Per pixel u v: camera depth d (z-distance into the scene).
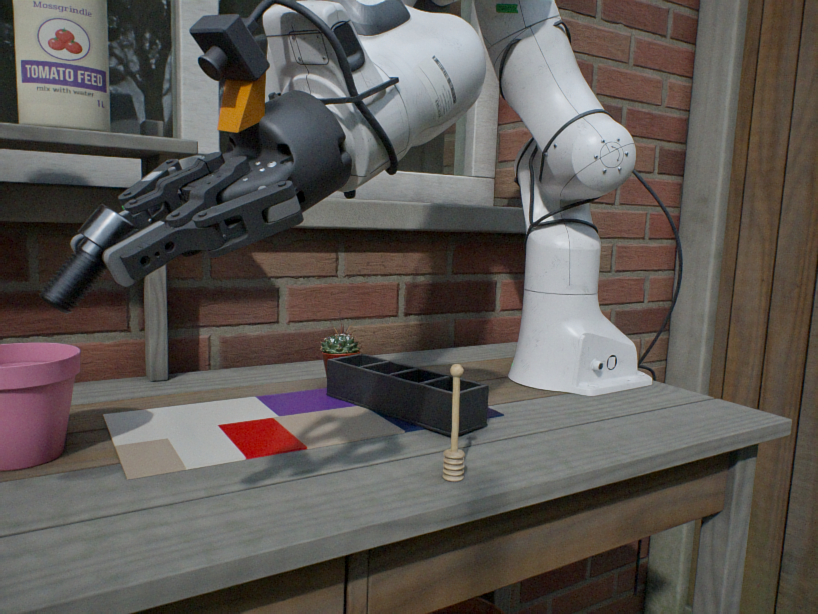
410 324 1.176
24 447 0.583
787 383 1.368
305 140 0.406
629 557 1.617
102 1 0.741
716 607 0.865
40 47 0.706
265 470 0.605
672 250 1.541
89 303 0.892
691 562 1.587
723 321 1.490
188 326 0.967
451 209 1.147
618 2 1.338
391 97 0.447
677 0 1.431
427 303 1.189
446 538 0.603
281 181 0.368
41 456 0.596
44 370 0.574
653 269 1.514
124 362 0.926
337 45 0.398
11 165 0.889
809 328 1.328
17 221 0.809
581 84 0.877
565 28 0.876
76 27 0.719
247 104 0.391
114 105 2.199
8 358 0.646
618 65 1.363
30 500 0.527
